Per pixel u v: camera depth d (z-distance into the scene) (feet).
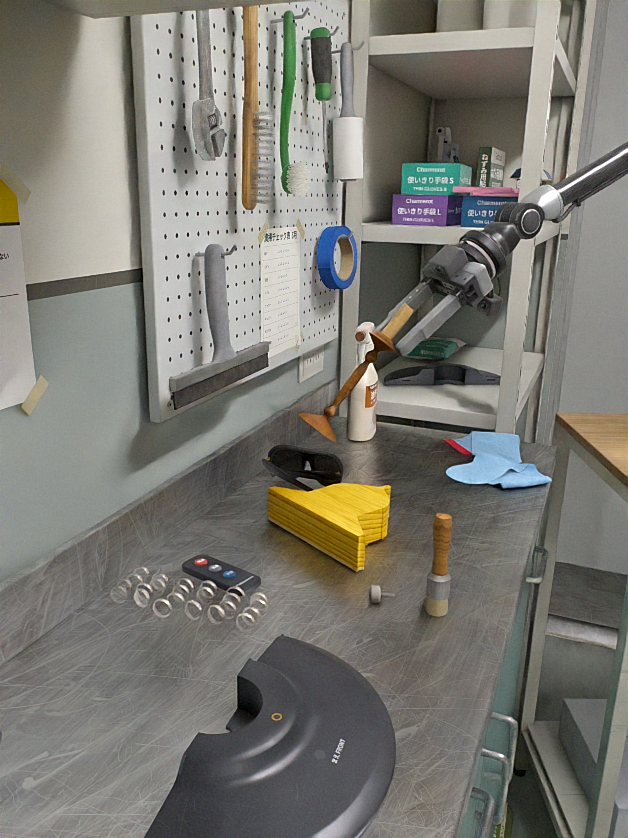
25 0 2.146
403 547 3.150
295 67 3.395
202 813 1.691
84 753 1.963
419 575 2.920
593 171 3.130
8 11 2.094
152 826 1.663
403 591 2.800
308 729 1.946
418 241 4.636
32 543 2.474
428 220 4.770
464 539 3.235
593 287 6.666
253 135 3.119
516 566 3.008
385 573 2.930
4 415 2.281
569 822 4.558
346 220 4.767
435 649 2.446
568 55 5.959
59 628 2.518
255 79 3.065
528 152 4.241
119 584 2.807
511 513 3.511
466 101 6.393
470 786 1.929
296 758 1.850
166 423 3.155
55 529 2.574
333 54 4.096
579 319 6.787
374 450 4.337
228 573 2.829
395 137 5.673
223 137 2.860
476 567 2.993
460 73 5.032
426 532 3.294
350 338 4.977
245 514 3.439
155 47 2.598
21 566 2.439
